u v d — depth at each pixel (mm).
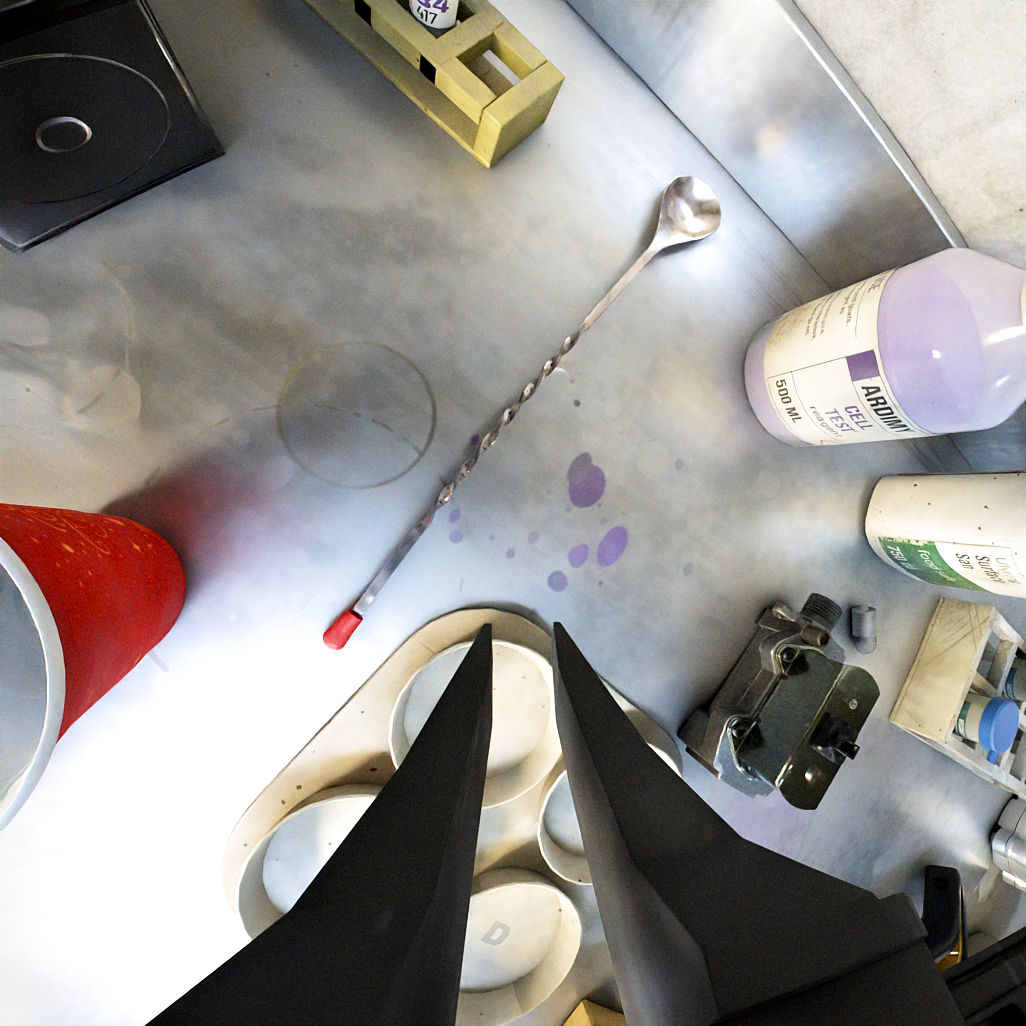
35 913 121
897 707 345
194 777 150
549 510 227
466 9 179
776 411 269
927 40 188
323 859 166
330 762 172
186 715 150
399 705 174
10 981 115
